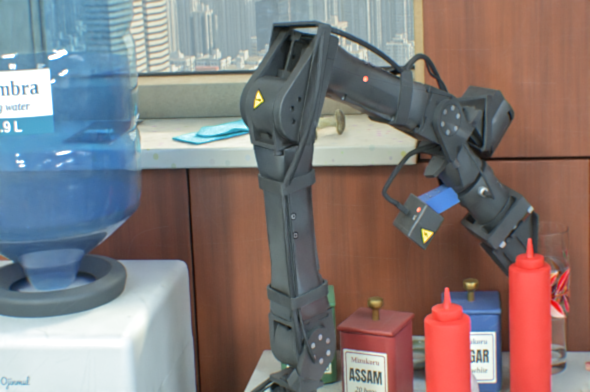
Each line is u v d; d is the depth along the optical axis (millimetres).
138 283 1947
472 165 1879
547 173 2026
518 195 1890
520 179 2034
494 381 1902
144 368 1805
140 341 1787
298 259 1722
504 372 1982
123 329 1768
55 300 1822
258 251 2118
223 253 2127
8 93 1736
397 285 2094
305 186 1708
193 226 2127
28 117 1741
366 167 2067
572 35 1983
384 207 2074
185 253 2138
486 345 1894
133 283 1948
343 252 2097
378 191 2071
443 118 1822
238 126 2172
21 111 1739
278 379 1771
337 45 1694
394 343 1832
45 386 1771
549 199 2033
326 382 1972
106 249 2157
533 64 2000
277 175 1694
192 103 2292
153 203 2131
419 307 2095
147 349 1820
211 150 2076
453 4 2001
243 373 2160
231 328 2149
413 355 2037
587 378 1945
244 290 2134
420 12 2008
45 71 1735
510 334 1875
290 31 1739
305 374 1737
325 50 1678
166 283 1949
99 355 1751
